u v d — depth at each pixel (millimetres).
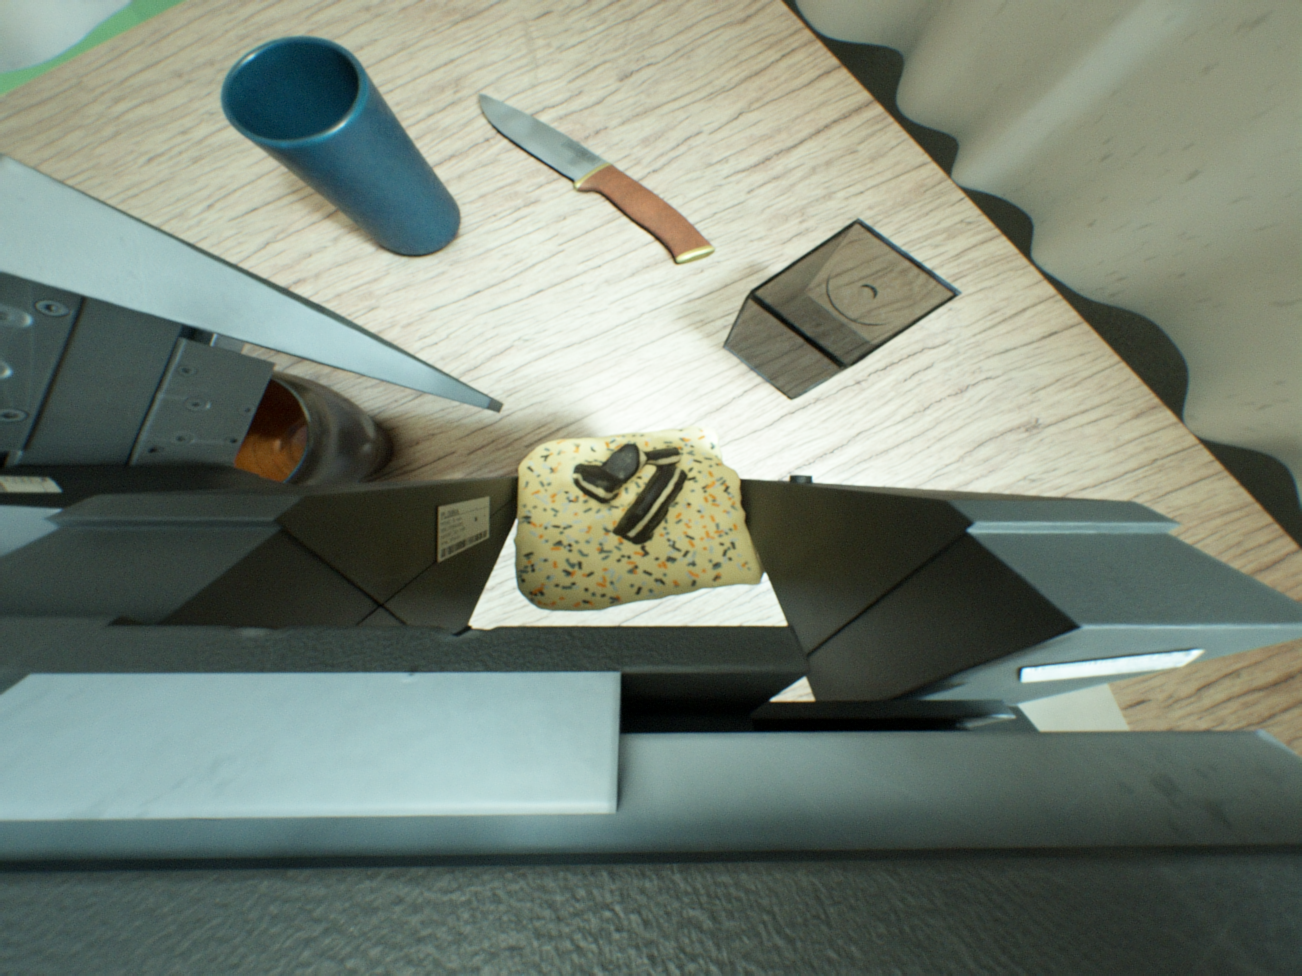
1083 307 506
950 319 256
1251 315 212
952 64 229
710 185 273
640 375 268
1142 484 242
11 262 63
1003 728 56
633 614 258
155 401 107
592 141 281
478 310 279
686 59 280
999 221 515
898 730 51
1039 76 203
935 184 262
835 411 257
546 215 279
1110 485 243
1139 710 234
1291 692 230
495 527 105
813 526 78
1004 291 255
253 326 82
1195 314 230
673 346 267
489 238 281
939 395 253
